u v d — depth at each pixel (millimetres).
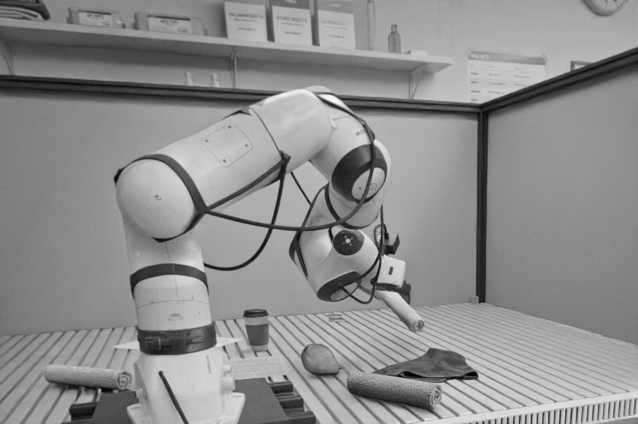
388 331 1893
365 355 1572
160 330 954
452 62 2628
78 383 1277
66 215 1858
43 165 1799
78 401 1208
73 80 1744
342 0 2463
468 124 2250
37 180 1805
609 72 1604
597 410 1187
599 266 1763
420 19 2725
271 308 2174
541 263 2043
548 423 1154
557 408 1147
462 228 2361
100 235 1908
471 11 2799
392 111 2133
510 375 1366
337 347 1669
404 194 2236
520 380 1325
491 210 2313
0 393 1269
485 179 2307
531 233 2075
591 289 1812
